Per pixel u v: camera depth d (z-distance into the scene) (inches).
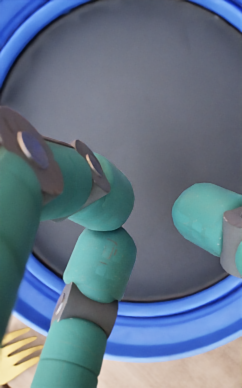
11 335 8.46
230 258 4.05
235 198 4.28
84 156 3.57
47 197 2.30
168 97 6.65
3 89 7.53
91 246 4.48
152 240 7.26
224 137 6.56
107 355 6.66
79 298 4.23
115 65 6.80
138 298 7.64
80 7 6.82
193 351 6.21
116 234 4.54
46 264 8.02
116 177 4.02
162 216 7.09
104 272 4.36
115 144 7.01
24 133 2.38
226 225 3.99
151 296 7.57
